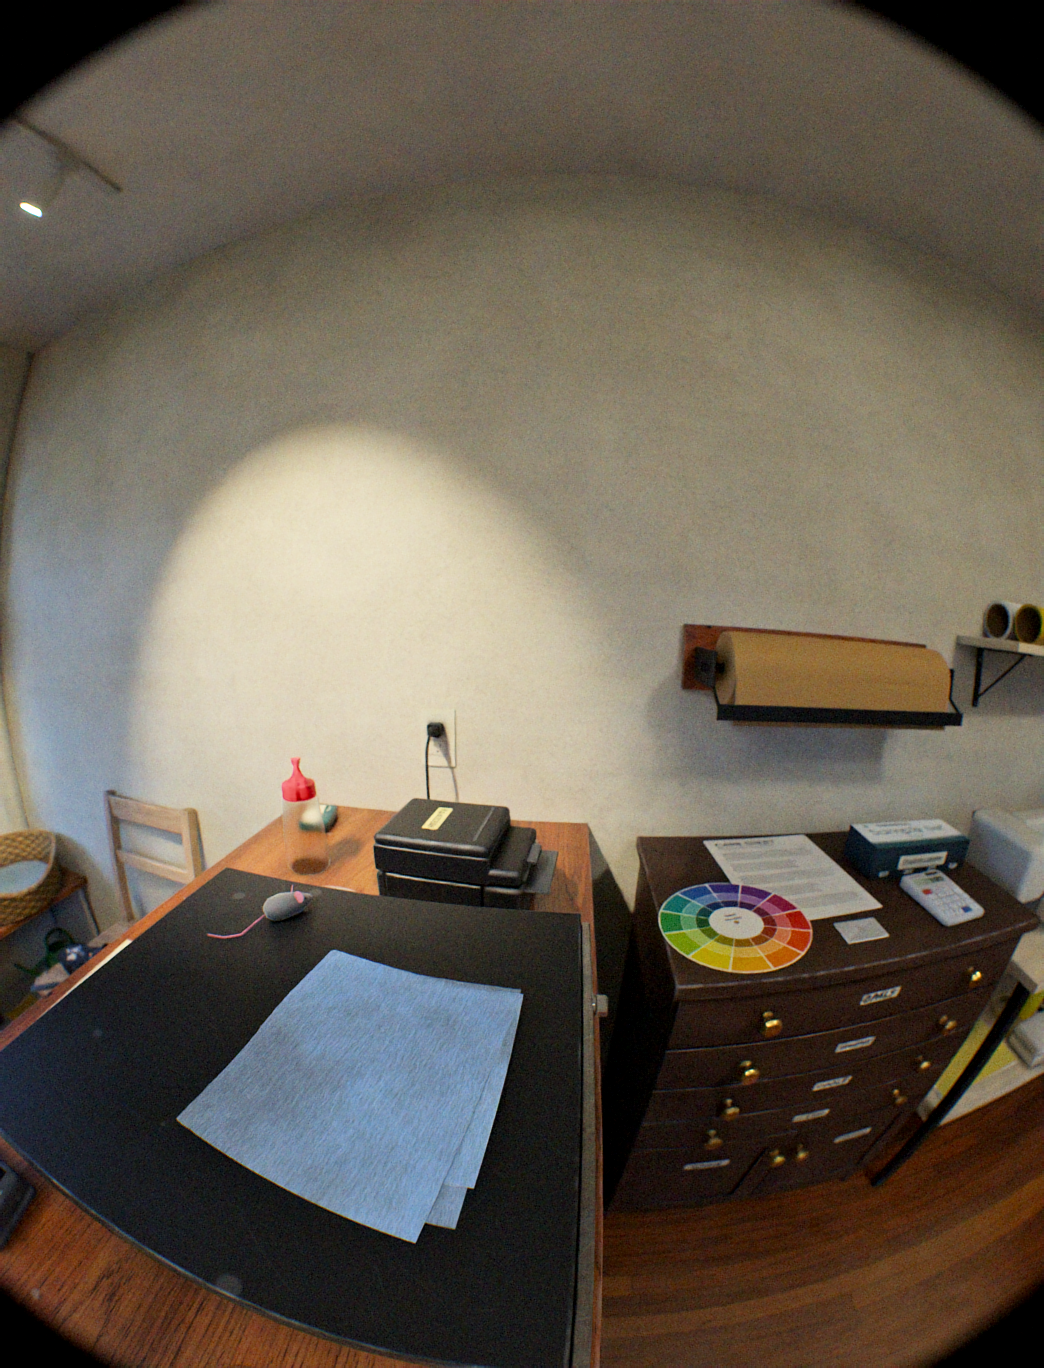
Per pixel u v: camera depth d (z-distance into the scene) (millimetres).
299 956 361
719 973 510
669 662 872
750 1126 563
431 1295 101
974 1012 491
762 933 577
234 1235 109
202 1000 282
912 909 564
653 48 254
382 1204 151
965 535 745
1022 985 450
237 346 823
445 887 574
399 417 833
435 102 427
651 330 753
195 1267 80
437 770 951
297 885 476
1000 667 784
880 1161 642
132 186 403
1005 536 726
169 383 851
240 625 940
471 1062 263
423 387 818
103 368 852
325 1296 89
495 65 330
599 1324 118
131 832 1089
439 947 396
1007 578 744
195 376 844
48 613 1003
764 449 778
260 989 311
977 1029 717
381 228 740
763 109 348
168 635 964
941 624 791
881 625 811
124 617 971
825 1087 536
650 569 845
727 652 748
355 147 532
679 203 667
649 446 803
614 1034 988
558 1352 70
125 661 992
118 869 1049
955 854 640
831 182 496
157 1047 222
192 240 697
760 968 506
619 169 638
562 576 863
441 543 872
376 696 937
